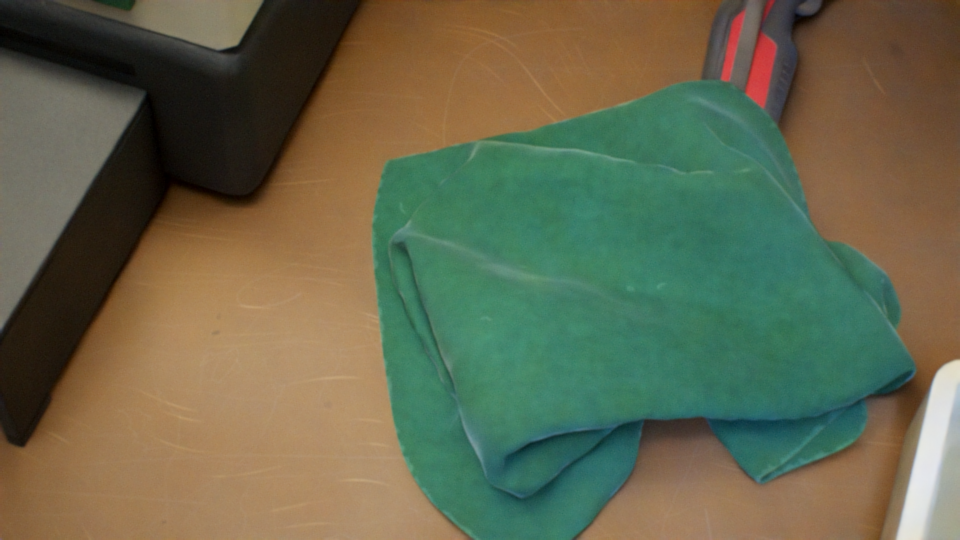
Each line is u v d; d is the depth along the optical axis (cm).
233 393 55.9
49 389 54.9
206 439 54.9
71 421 55.1
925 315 58.6
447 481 54.2
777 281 57.2
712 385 53.8
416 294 57.5
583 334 54.6
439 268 56.3
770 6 63.8
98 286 56.3
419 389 56.1
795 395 54.3
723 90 61.1
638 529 53.6
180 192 60.5
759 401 53.9
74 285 54.3
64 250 52.7
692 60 64.9
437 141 62.2
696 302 57.3
